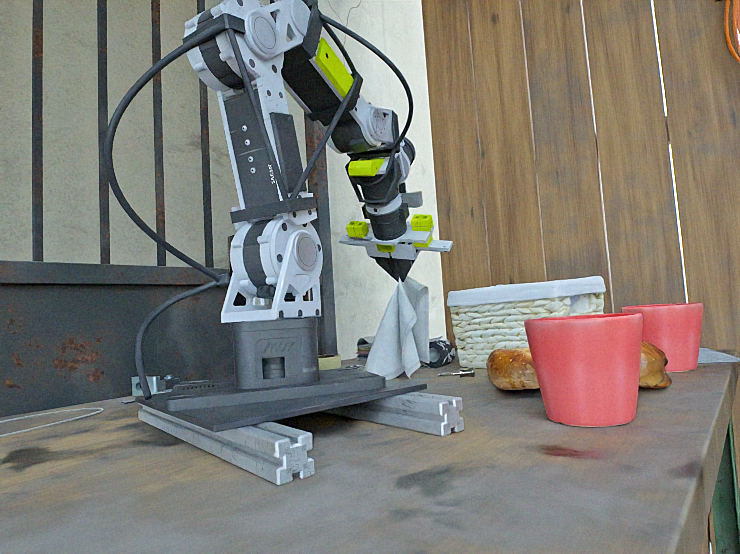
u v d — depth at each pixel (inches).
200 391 19.23
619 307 51.69
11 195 36.59
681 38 48.55
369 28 75.35
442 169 65.12
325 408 17.22
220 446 16.13
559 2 56.05
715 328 46.45
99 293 38.24
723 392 21.52
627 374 16.96
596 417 17.00
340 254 65.19
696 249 47.53
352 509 11.35
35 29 36.09
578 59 54.67
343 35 70.12
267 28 20.13
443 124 65.15
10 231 36.33
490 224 60.82
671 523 9.53
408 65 83.30
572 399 17.27
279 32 20.98
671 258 48.83
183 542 10.11
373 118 27.31
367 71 73.86
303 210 21.31
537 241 57.19
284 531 10.38
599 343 16.69
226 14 18.38
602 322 16.63
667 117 49.24
